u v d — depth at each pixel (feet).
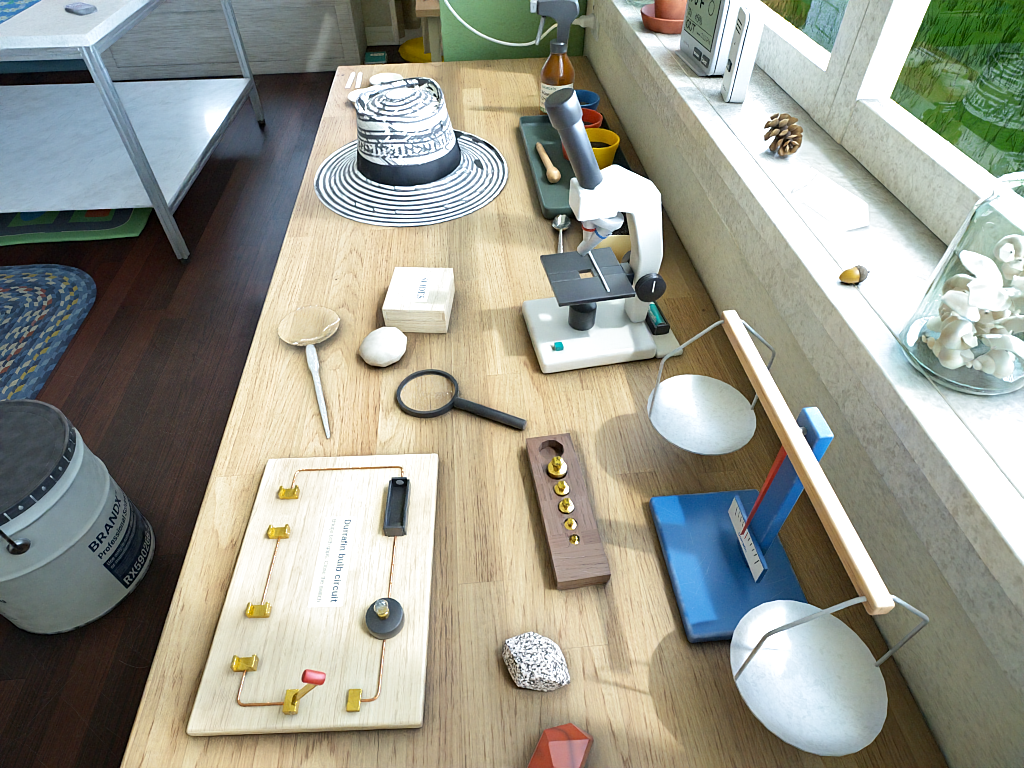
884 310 1.664
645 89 3.416
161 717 1.586
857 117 2.249
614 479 2.087
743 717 1.568
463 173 3.488
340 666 1.631
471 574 1.852
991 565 1.215
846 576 1.832
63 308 6.969
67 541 3.968
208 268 7.509
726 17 2.675
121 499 4.489
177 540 4.894
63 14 6.183
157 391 6.054
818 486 1.293
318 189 3.506
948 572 1.405
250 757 1.520
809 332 1.918
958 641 1.446
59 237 7.981
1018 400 1.429
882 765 1.490
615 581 1.830
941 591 1.489
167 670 1.667
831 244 1.889
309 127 10.341
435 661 1.675
